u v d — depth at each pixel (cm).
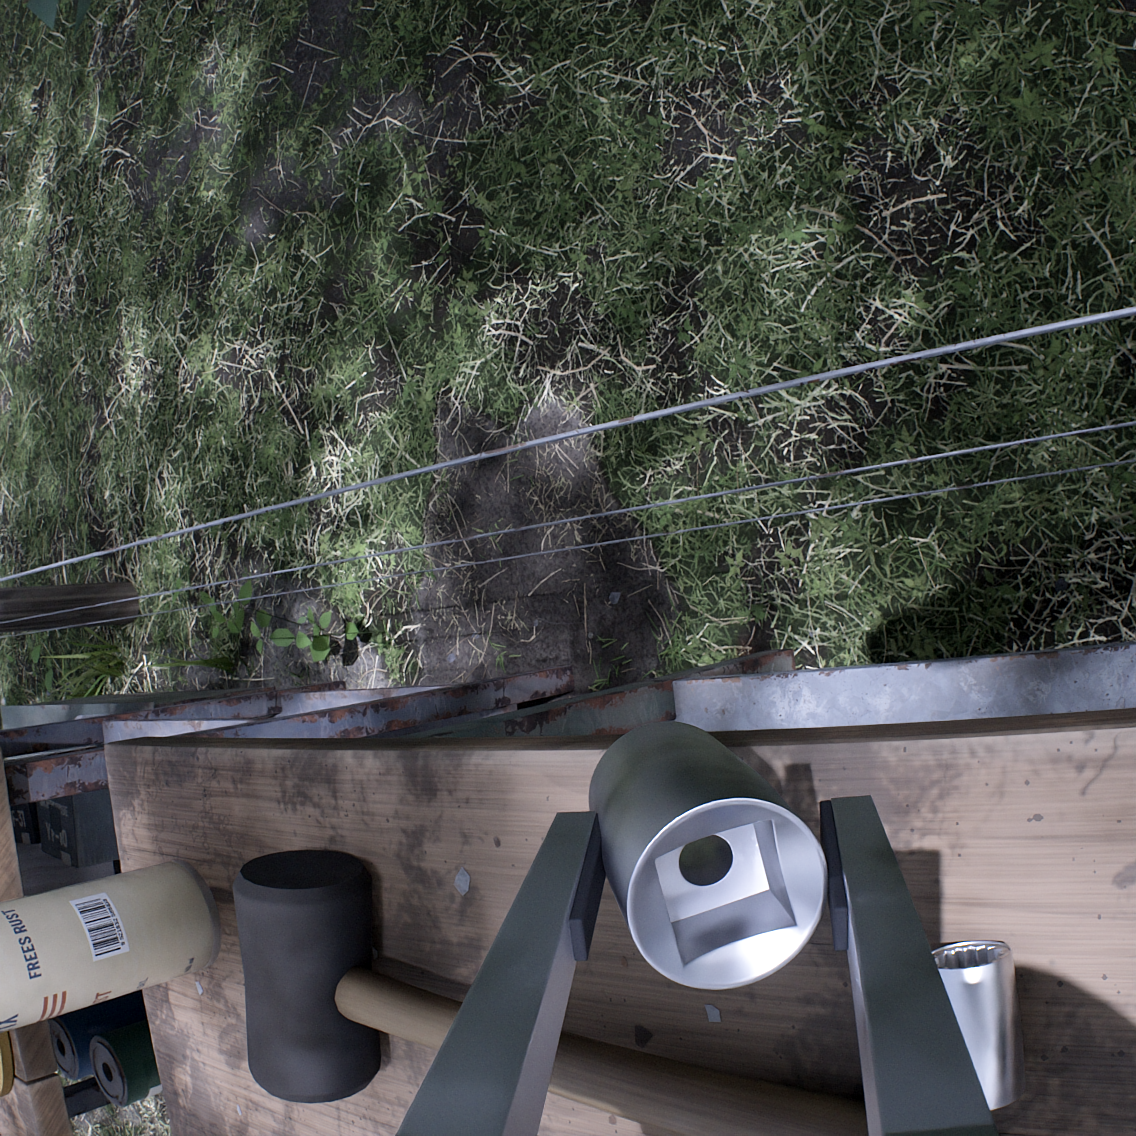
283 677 186.3
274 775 52.3
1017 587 109.3
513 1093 10.9
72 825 112.7
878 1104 9.9
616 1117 39.9
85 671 233.3
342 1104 50.6
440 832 45.2
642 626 139.6
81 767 88.7
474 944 44.3
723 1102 33.8
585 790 40.4
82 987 49.3
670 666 137.1
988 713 84.5
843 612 122.2
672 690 103.6
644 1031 38.9
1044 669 81.5
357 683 173.7
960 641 113.5
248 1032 45.3
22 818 121.2
